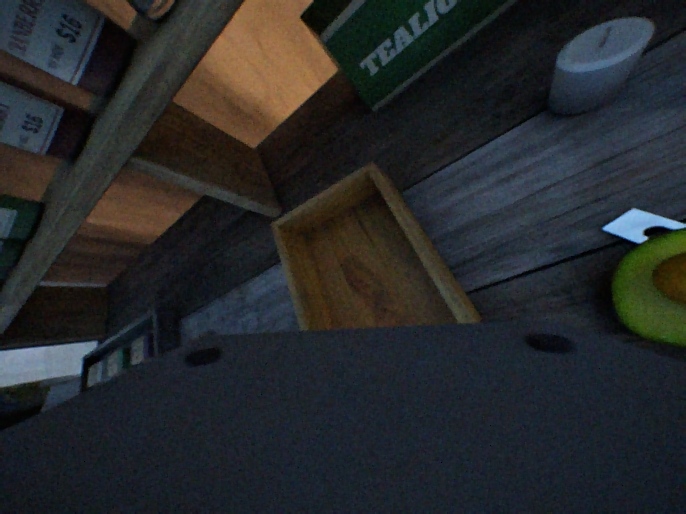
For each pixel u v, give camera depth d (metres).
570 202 0.183
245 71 0.402
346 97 0.344
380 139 0.295
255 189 0.347
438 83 0.268
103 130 0.205
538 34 0.222
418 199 0.251
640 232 0.157
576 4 0.210
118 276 0.722
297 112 0.402
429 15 0.228
